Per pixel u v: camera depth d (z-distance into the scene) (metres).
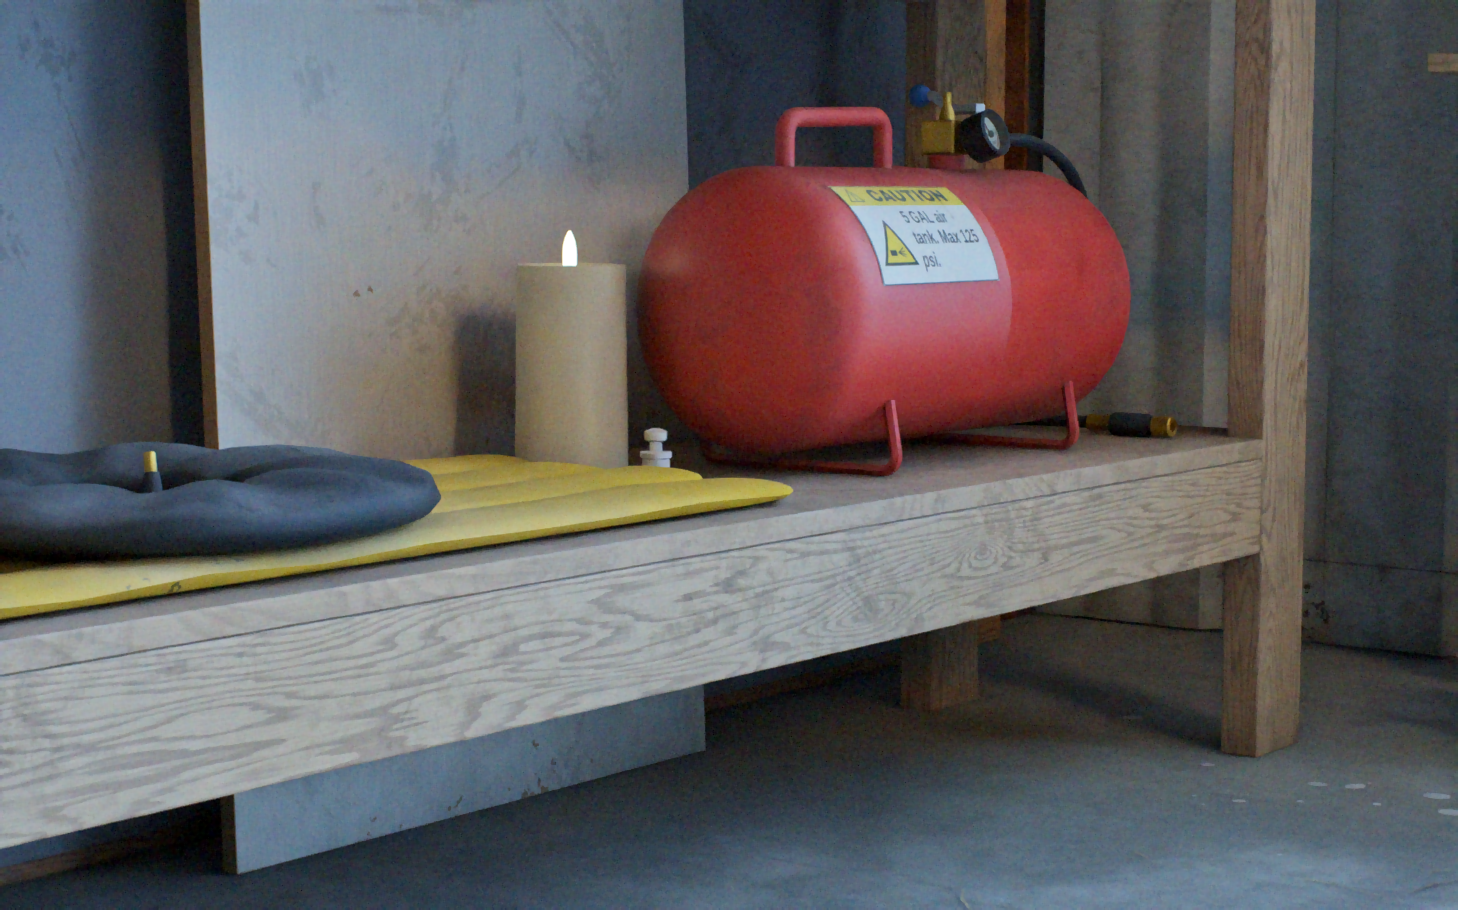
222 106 2.056
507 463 2.104
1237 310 2.506
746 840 2.206
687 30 2.627
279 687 1.522
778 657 1.907
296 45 2.116
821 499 2.003
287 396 2.117
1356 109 3.079
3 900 2.013
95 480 1.735
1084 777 2.447
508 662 1.677
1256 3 2.471
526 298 2.134
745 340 2.100
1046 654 3.095
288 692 1.528
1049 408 2.410
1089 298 2.348
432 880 2.075
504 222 2.314
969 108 2.394
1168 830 2.245
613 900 2.019
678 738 2.523
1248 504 2.485
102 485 1.578
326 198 2.146
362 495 1.584
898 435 2.152
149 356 2.113
